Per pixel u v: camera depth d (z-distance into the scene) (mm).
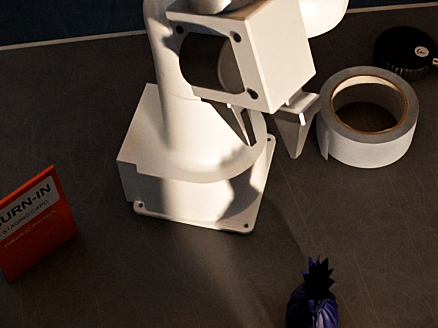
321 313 668
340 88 845
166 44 616
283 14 495
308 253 769
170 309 740
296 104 523
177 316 736
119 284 758
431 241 769
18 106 901
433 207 793
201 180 736
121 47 949
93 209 812
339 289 744
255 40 480
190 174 740
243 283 753
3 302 752
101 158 850
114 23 2188
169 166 747
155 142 765
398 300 733
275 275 756
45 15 2224
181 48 510
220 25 489
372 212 793
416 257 760
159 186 755
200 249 778
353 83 851
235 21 477
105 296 751
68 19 2208
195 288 752
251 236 784
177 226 795
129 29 2170
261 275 757
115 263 773
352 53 925
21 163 852
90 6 2236
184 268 766
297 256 768
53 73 929
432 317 721
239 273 760
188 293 749
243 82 510
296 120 521
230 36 489
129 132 774
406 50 897
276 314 732
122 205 813
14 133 877
